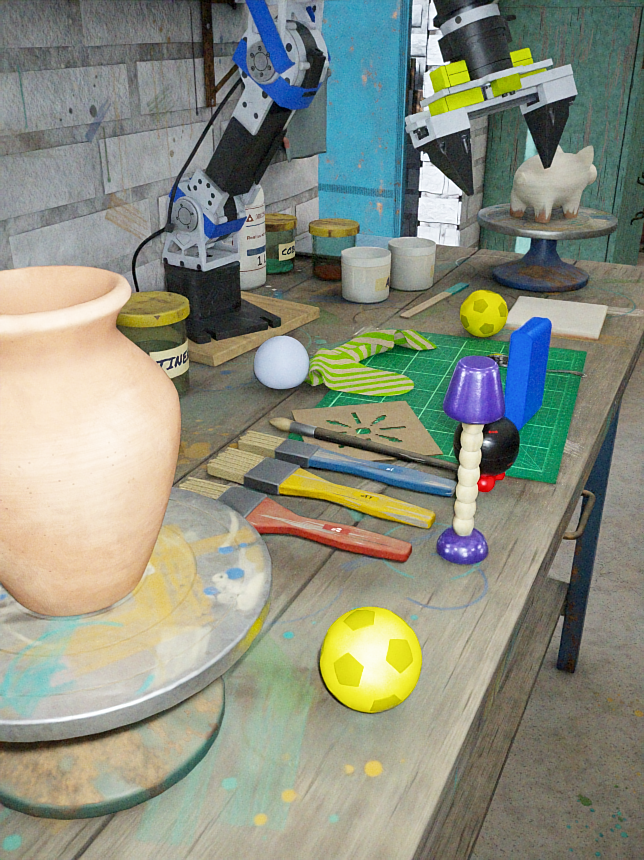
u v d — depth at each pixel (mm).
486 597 632
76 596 433
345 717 524
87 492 390
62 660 417
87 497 391
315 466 760
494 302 1107
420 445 845
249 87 966
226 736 509
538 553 684
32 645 427
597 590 2040
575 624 1730
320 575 657
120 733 479
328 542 646
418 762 492
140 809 463
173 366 931
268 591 469
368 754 497
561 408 930
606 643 1868
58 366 388
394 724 518
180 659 418
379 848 441
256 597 463
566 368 1035
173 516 538
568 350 1091
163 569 486
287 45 919
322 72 966
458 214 2660
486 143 2759
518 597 632
